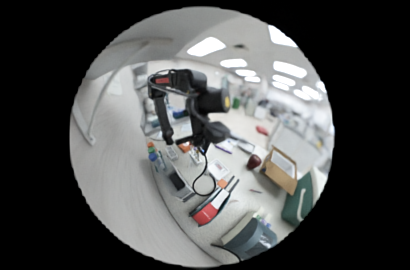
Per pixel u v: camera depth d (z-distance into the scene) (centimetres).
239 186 26.1
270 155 28.3
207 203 15.1
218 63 229.0
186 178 30.9
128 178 11.1
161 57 9.3
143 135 51.2
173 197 22.8
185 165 36.9
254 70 206.8
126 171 11.8
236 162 37.3
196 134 20.0
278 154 27.8
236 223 12.7
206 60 204.0
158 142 51.8
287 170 22.1
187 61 190.7
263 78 210.6
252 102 293.2
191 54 147.4
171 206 19.4
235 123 262.7
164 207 17.5
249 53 91.5
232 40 59.0
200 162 35.6
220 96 11.6
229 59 169.1
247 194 22.1
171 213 16.9
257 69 182.3
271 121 317.3
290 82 116.6
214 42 79.5
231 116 323.0
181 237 7.5
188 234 10.1
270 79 228.3
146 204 10.7
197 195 24.4
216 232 10.8
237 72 324.5
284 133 85.0
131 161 17.1
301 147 53.3
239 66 217.6
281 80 160.3
